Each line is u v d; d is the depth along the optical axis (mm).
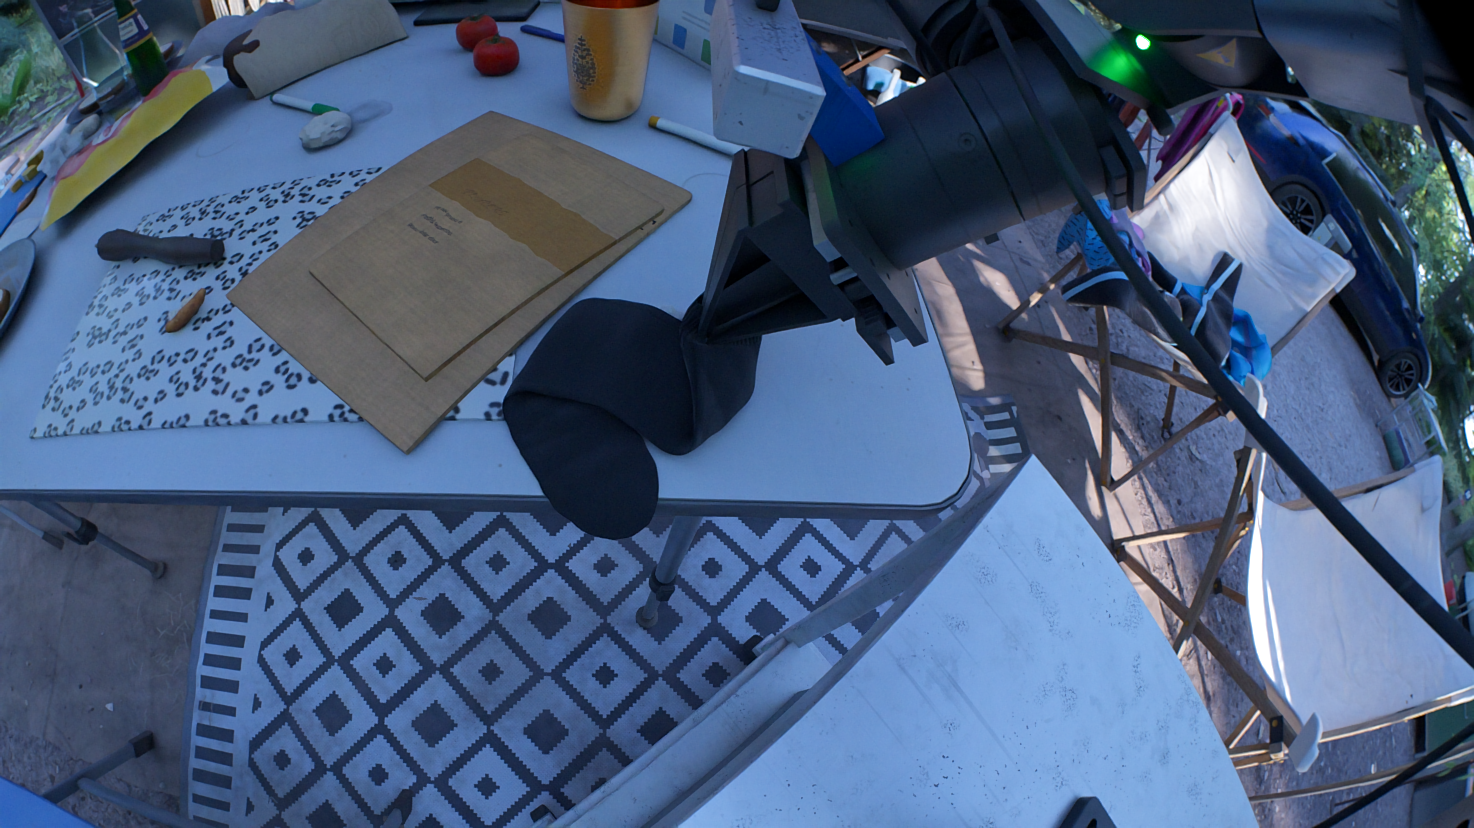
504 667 909
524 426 300
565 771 851
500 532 998
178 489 274
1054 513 292
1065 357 1304
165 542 937
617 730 880
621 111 409
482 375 306
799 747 236
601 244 348
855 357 338
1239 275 800
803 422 315
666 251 361
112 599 879
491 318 316
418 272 329
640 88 398
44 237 373
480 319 315
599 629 943
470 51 486
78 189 350
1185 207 862
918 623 261
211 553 935
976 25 118
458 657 909
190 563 929
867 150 160
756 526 1032
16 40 2374
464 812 810
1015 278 1413
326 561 953
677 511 298
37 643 811
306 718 844
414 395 298
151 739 782
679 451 294
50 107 1992
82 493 267
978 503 341
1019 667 254
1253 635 591
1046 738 239
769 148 135
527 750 859
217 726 814
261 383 301
